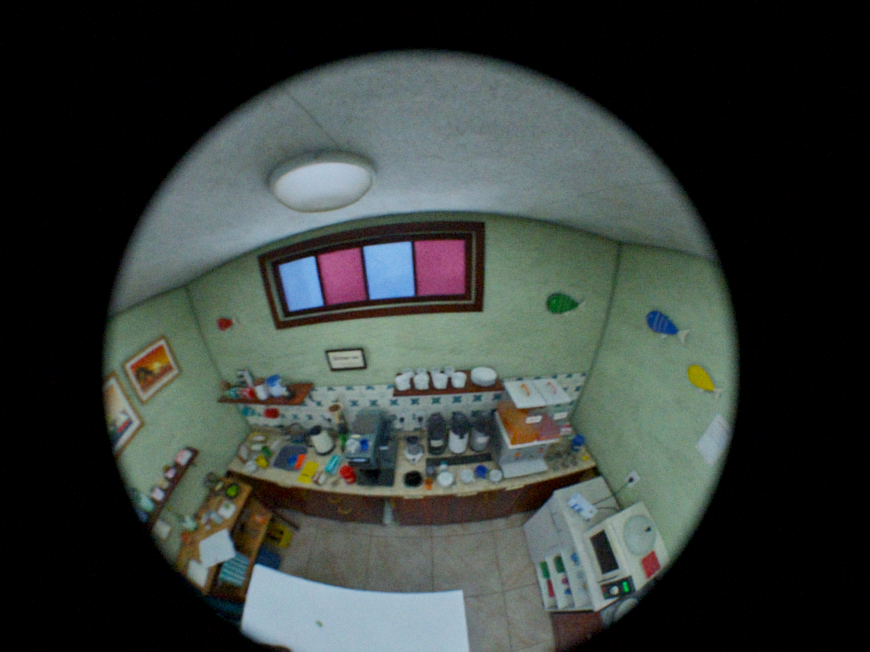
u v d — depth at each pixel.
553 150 0.198
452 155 0.284
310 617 0.488
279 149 0.165
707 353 0.347
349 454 1.058
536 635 0.572
